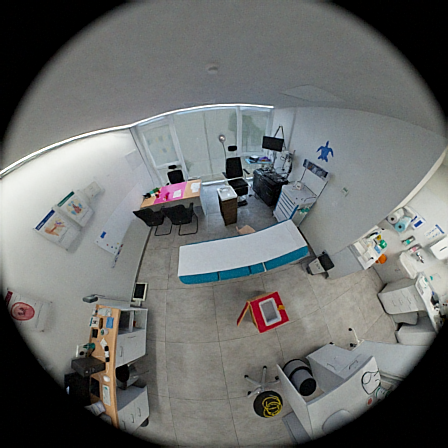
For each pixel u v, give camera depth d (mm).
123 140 1653
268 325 877
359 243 1115
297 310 1283
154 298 1486
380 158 551
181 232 2534
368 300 1007
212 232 2502
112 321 666
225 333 1163
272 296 1106
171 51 188
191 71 399
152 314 1288
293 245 1313
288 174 2298
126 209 1764
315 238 1847
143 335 944
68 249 602
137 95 500
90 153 912
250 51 240
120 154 1571
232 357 910
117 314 747
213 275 1288
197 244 1628
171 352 910
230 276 1273
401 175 385
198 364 826
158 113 1409
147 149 2505
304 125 1474
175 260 2033
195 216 2892
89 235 934
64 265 509
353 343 642
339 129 907
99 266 989
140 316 1159
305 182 1915
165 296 1532
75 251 688
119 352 494
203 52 238
